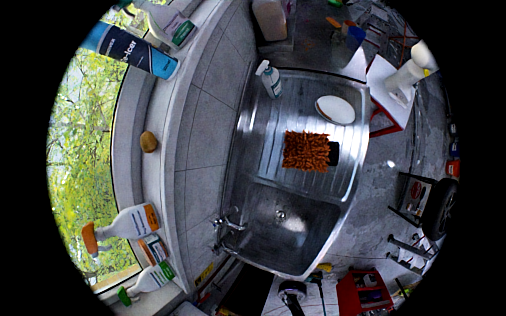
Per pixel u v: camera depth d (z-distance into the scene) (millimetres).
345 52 348
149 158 259
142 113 257
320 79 425
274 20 297
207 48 245
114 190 209
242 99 504
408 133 699
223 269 815
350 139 403
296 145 462
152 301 172
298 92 474
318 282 1044
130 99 196
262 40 458
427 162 522
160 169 233
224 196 561
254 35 419
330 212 525
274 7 228
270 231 837
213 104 360
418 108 542
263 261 610
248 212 696
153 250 226
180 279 290
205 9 186
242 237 721
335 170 434
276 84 399
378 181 939
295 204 764
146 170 274
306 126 471
